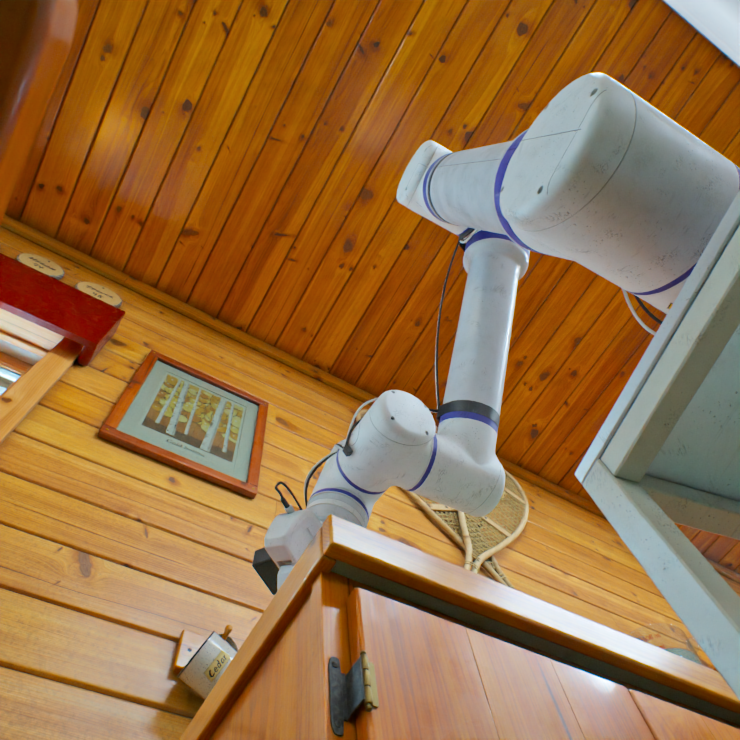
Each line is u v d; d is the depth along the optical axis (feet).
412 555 1.984
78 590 3.390
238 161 7.008
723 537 10.417
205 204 7.168
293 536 2.513
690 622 1.157
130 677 3.123
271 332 7.937
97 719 2.859
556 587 6.625
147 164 6.915
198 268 7.478
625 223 1.781
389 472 2.829
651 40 6.967
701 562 1.243
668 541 1.276
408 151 7.171
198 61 6.539
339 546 1.815
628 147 1.686
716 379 1.511
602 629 2.260
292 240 7.462
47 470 4.032
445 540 6.175
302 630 1.795
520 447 9.153
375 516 5.830
